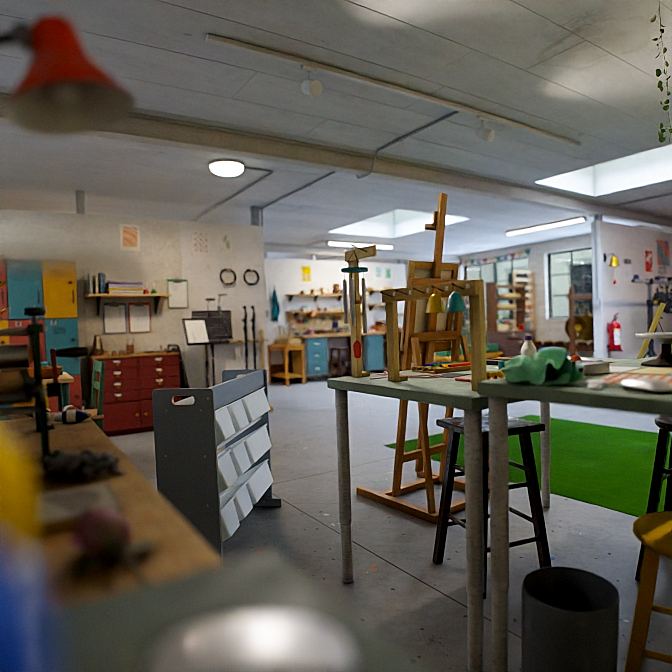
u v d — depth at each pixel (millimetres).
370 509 2815
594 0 2293
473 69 2978
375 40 2635
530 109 3581
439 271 2852
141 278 5536
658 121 3807
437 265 2835
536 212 7193
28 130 563
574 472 3298
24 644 99
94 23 2352
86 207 5948
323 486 3250
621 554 2123
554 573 1461
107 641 315
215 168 4506
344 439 1982
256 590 378
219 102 3319
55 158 4206
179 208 139
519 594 1860
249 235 6232
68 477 963
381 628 1688
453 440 2085
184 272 5797
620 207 6889
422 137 4110
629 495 2815
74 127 600
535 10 2380
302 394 7635
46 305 4721
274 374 9261
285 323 9503
